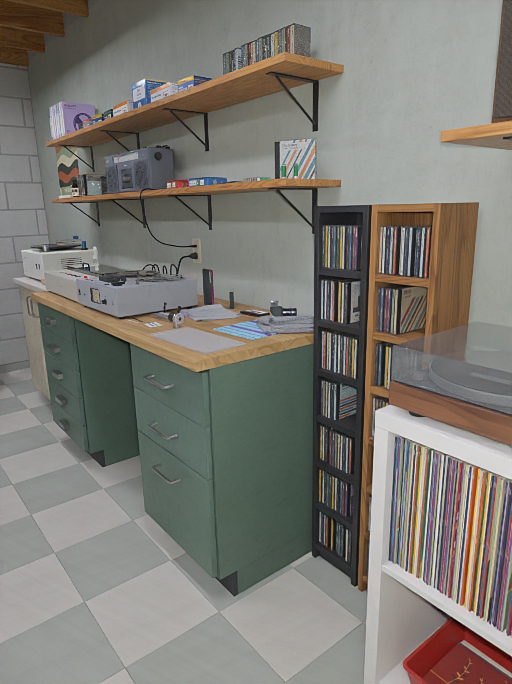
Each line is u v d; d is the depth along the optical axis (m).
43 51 3.424
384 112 1.439
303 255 1.803
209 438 1.419
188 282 1.990
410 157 1.399
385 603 1.203
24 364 4.090
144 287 1.874
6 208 3.881
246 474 1.522
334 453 1.603
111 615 1.528
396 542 1.143
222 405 1.413
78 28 2.955
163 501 1.724
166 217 2.531
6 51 3.636
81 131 2.581
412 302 1.353
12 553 1.816
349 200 1.595
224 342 1.507
